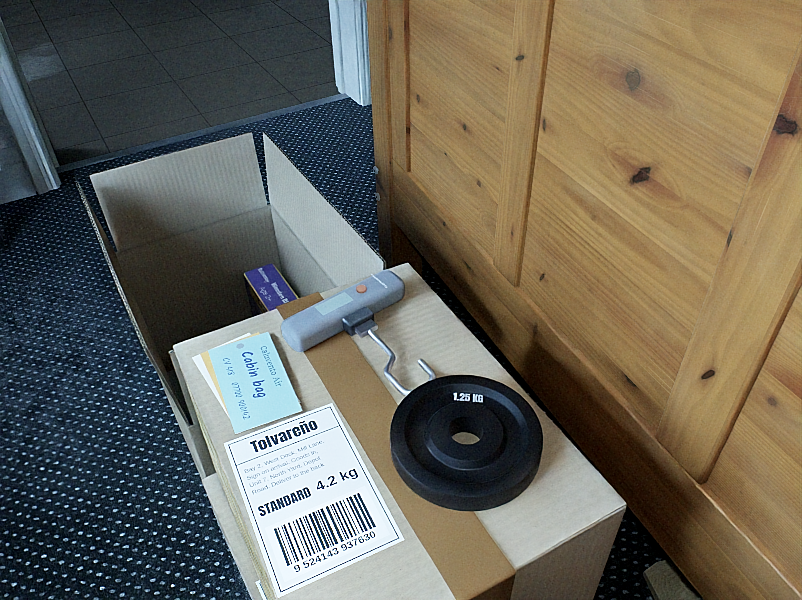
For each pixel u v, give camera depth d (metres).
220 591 0.963
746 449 0.632
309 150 1.928
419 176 1.155
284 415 0.589
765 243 0.533
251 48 2.524
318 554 0.495
